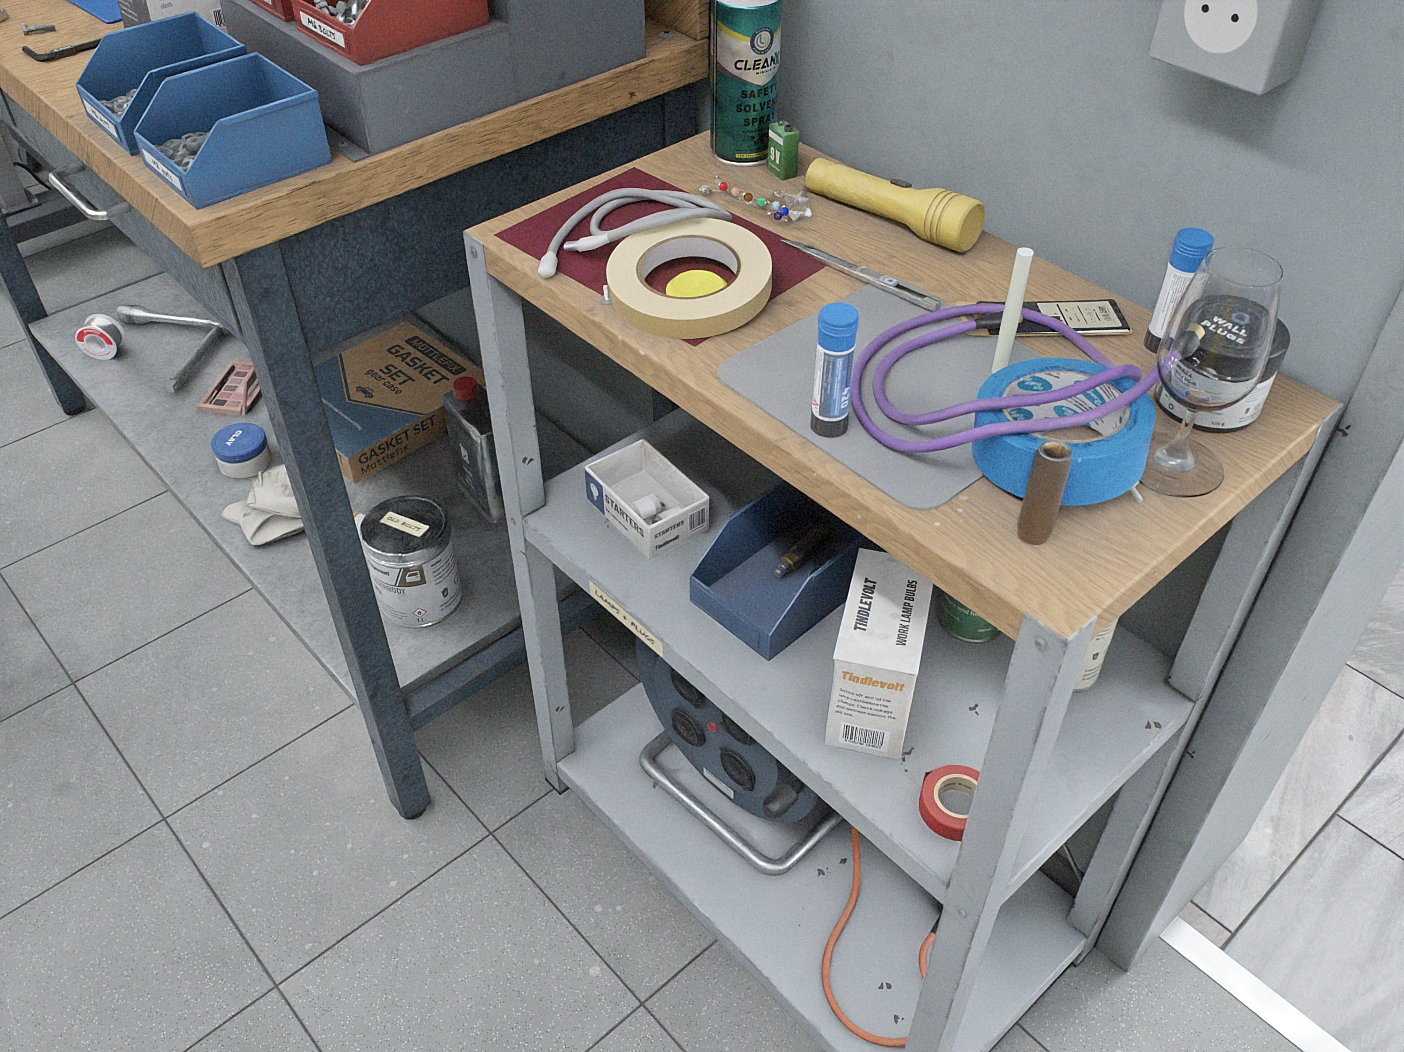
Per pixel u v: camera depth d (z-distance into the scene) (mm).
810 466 817
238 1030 1359
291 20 1036
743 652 1112
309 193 980
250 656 1755
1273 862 1517
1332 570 947
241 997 1387
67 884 1490
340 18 1006
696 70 1199
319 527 1186
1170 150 893
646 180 1101
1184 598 1086
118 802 1575
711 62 1076
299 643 1773
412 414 1764
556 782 1572
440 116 1032
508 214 1056
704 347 913
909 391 871
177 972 1409
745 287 928
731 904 1397
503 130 1078
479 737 1652
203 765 1618
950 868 952
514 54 1051
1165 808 1223
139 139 969
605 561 1197
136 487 2019
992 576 740
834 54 1096
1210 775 1153
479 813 1565
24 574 1873
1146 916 1330
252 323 1024
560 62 1088
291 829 1547
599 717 1590
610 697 1703
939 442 783
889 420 847
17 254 1946
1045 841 970
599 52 1112
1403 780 1607
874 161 1121
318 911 1465
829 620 1141
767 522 1184
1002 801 829
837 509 816
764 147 1114
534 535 1238
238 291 1011
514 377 1129
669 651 1124
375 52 972
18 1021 1366
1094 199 962
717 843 1455
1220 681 1088
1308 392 875
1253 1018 1373
